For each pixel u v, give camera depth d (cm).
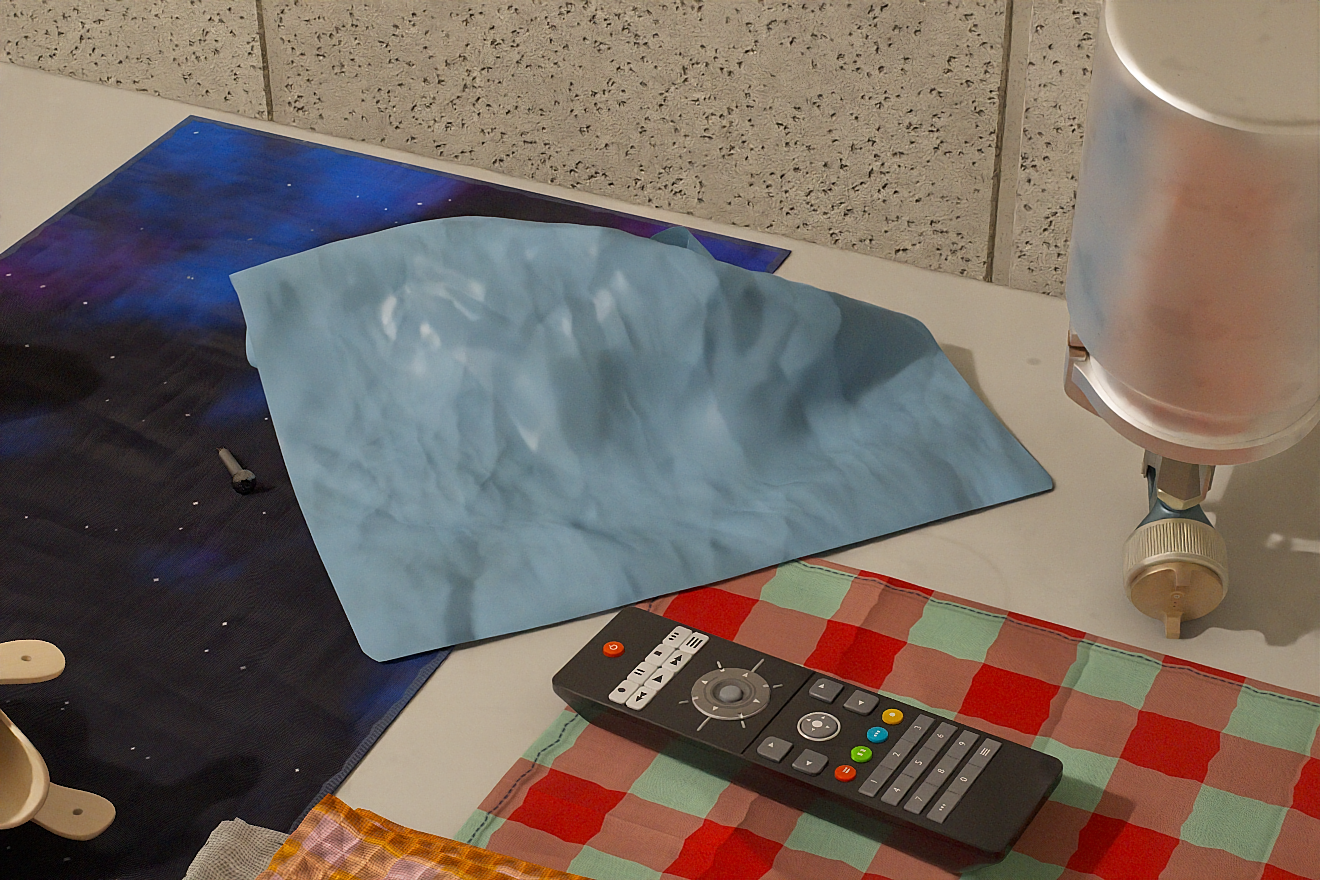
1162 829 78.6
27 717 83.4
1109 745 81.9
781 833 78.5
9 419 98.4
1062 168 114.1
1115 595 88.7
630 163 124.6
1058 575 89.7
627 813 79.3
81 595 88.9
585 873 77.0
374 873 74.4
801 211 121.6
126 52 135.4
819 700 81.2
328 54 129.4
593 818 79.1
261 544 91.4
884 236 120.3
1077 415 98.3
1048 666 85.2
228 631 87.1
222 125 119.4
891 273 107.6
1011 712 83.3
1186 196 69.5
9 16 137.8
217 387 100.2
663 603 88.3
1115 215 72.4
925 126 116.1
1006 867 77.2
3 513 93.1
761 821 78.9
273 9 129.7
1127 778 80.6
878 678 84.7
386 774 81.1
